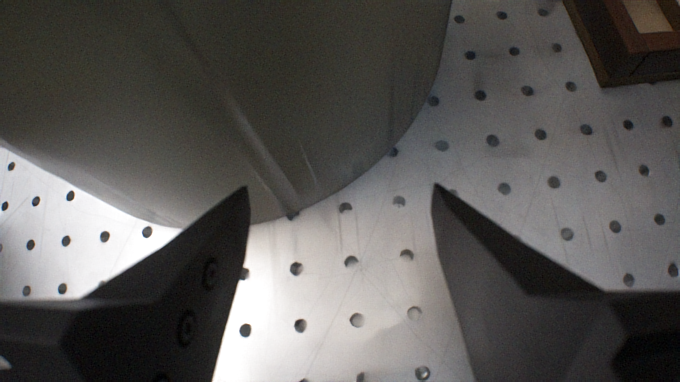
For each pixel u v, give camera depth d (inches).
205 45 3.31
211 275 3.77
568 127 7.81
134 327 2.60
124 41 2.95
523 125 7.91
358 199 7.73
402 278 7.20
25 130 3.85
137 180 5.25
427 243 7.35
